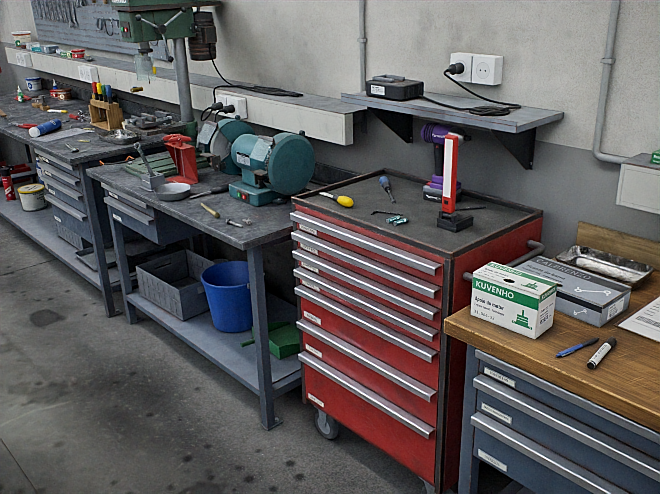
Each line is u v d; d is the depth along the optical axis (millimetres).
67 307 3650
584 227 1973
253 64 2990
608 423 1426
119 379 2992
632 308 1646
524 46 1962
